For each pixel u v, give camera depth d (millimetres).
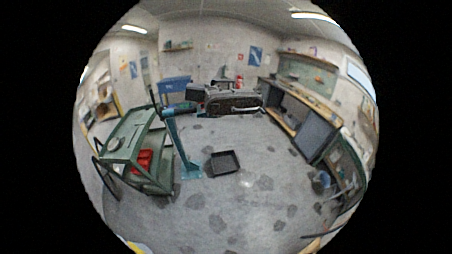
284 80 2325
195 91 558
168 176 975
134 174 598
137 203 656
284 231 567
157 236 418
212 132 1861
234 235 614
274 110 2400
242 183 1135
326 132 963
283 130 2089
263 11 797
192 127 1930
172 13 780
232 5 763
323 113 992
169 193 779
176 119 2108
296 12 405
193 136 1735
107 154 351
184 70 2025
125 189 717
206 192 1010
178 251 340
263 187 1087
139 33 1022
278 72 2441
